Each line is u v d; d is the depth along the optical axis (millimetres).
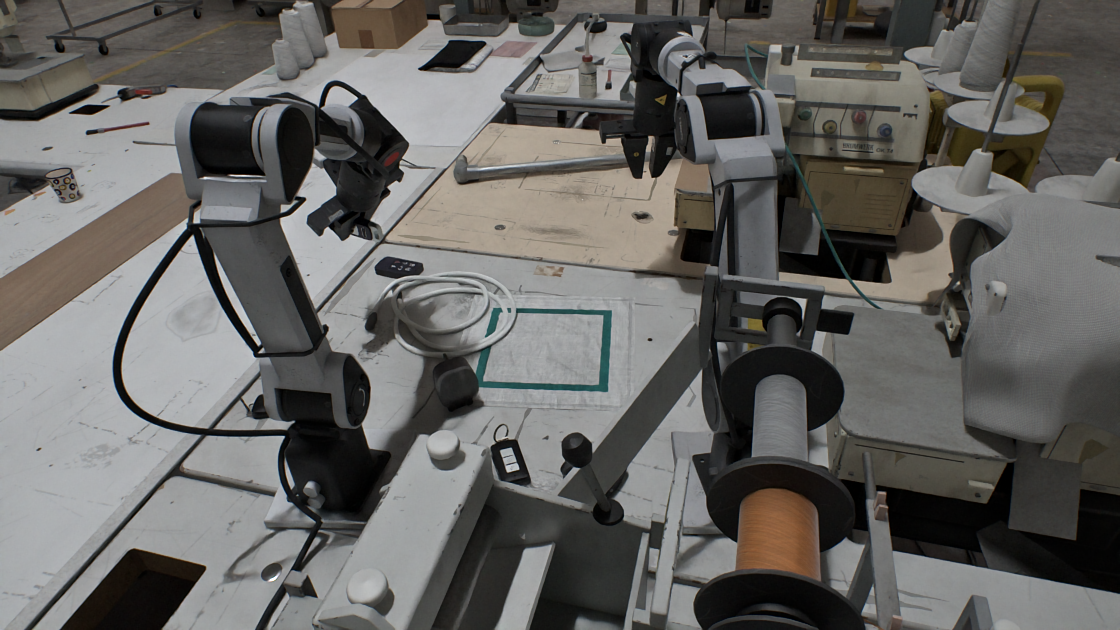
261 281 612
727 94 726
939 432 723
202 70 4780
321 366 700
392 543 488
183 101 2017
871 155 1097
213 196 582
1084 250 649
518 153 1580
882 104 1070
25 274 1248
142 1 6591
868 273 1219
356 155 761
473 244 1263
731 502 456
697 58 766
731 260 666
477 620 571
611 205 1366
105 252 1302
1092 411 659
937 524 837
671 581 486
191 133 572
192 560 750
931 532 828
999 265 672
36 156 1725
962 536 823
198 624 691
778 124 692
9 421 949
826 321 607
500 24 2410
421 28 2497
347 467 771
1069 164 3194
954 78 1262
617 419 608
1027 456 739
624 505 789
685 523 752
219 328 1103
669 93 945
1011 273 662
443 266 1207
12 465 884
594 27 2296
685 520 755
